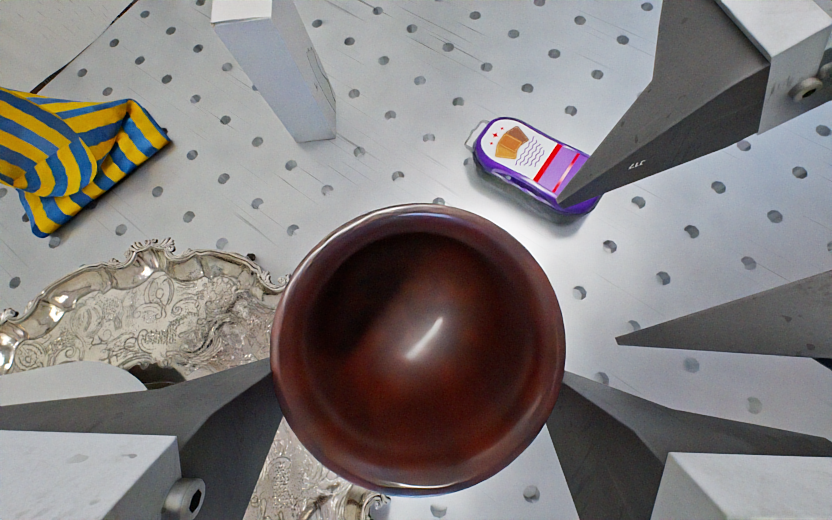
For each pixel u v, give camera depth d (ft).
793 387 0.893
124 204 1.201
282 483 0.869
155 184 1.212
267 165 1.195
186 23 1.398
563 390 0.308
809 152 1.049
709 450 0.200
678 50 0.329
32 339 1.025
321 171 1.171
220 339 0.978
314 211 1.135
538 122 1.151
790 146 1.059
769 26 0.280
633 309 0.974
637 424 0.222
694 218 1.026
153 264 1.047
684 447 0.201
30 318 1.008
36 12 1.252
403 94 1.224
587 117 1.141
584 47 1.213
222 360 0.962
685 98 0.321
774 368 0.908
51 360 1.003
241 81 1.298
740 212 1.020
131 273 1.033
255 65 0.892
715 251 0.997
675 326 0.313
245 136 1.233
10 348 1.018
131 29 1.414
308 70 0.986
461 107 1.191
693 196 1.044
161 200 1.193
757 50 0.288
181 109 1.288
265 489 0.869
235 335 0.977
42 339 1.022
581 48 1.213
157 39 1.388
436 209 0.299
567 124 1.141
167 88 1.319
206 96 1.294
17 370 1.004
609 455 0.235
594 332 0.967
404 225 0.309
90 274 1.036
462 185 1.115
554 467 0.891
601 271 1.009
